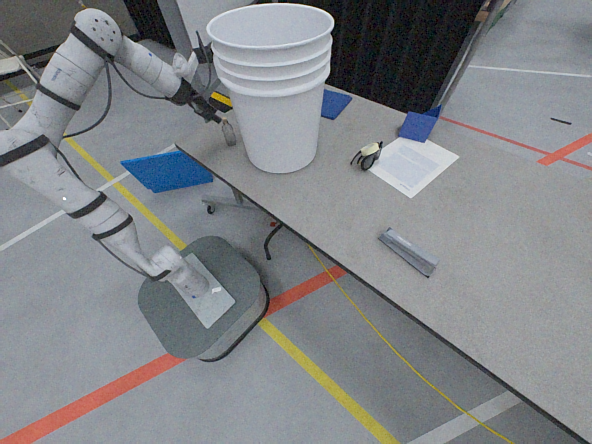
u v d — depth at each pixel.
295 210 0.674
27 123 0.489
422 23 1.356
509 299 0.517
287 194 0.710
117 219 0.592
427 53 1.477
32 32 2.909
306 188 0.722
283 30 0.644
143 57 0.534
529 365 0.447
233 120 0.944
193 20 0.780
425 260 0.529
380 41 1.601
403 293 0.530
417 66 1.554
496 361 0.451
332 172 0.759
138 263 0.662
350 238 0.616
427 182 0.723
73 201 0.523
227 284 1.002
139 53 0.527
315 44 0.477
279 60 0.468
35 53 2.884
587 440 0.385
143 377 1.065
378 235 0.619
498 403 0.983
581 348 0.460
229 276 1.022
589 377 0.434
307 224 0.645
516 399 0.989
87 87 0.497
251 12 0.604
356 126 0.900
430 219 0.645
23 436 0.959
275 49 0.445
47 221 1.591
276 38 0.661
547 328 0.482
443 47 1.373
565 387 0.426
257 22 0.624
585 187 0.697
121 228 0.599
